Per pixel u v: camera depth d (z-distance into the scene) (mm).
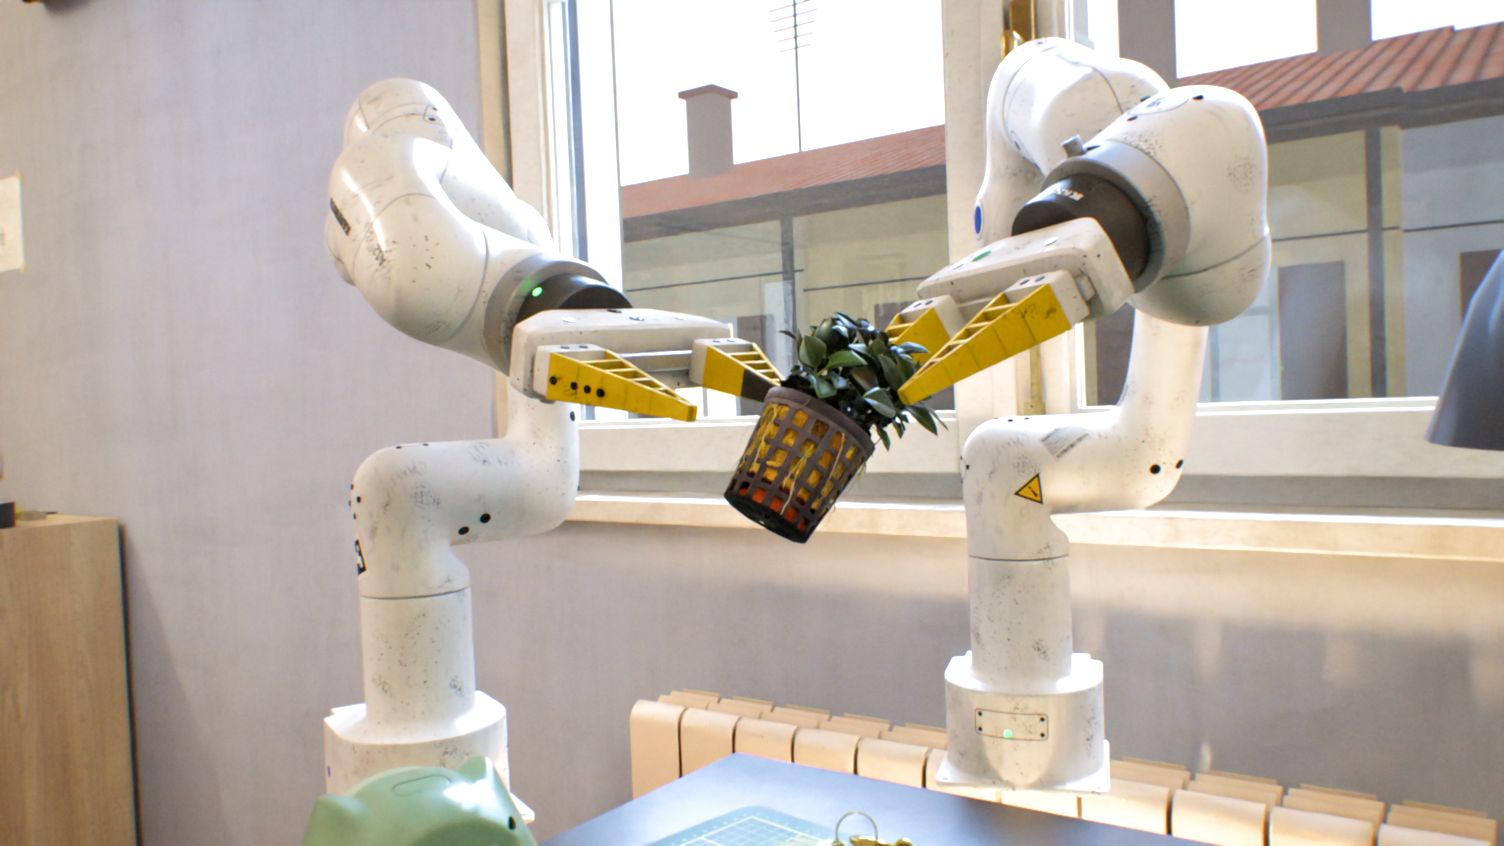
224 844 2185
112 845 2328
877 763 1164
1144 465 871
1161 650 1111
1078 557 1156
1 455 2709
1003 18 1195
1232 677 1073
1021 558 870
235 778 2149
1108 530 1101
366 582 820
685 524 1418
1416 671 983
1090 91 640
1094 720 870
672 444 1506
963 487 906
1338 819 924
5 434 2691
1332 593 1019
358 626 1893
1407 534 951
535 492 863
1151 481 876
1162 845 749
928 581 1259
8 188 2614
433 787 560
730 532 1420
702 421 1487
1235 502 1135
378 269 615
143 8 2214
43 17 2469
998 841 767
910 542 1270
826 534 1335
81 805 2281
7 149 2609
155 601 2299
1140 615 1122
